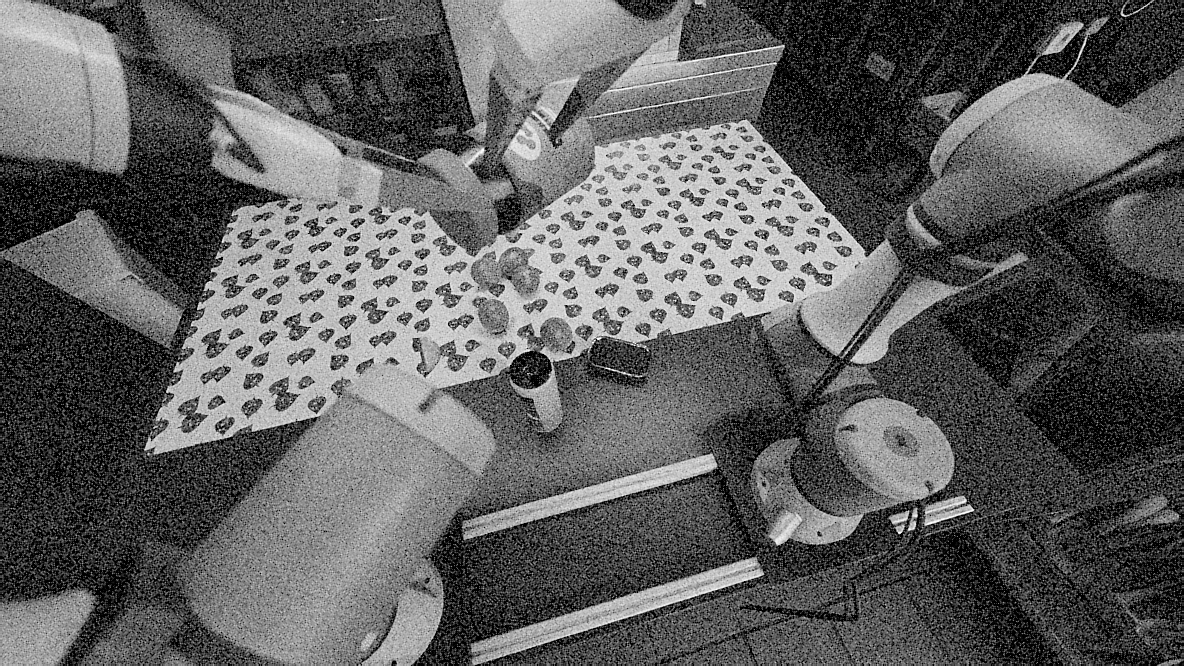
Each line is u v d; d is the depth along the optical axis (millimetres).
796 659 1060
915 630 1087
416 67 2389
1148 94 853
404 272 789
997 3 1465
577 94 308
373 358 681
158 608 115
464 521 518
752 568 483
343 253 823
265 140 197
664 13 192
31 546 806
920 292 320
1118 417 1393
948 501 515
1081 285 223
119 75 168
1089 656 896
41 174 171
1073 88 242
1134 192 160
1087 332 775
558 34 183
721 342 680
